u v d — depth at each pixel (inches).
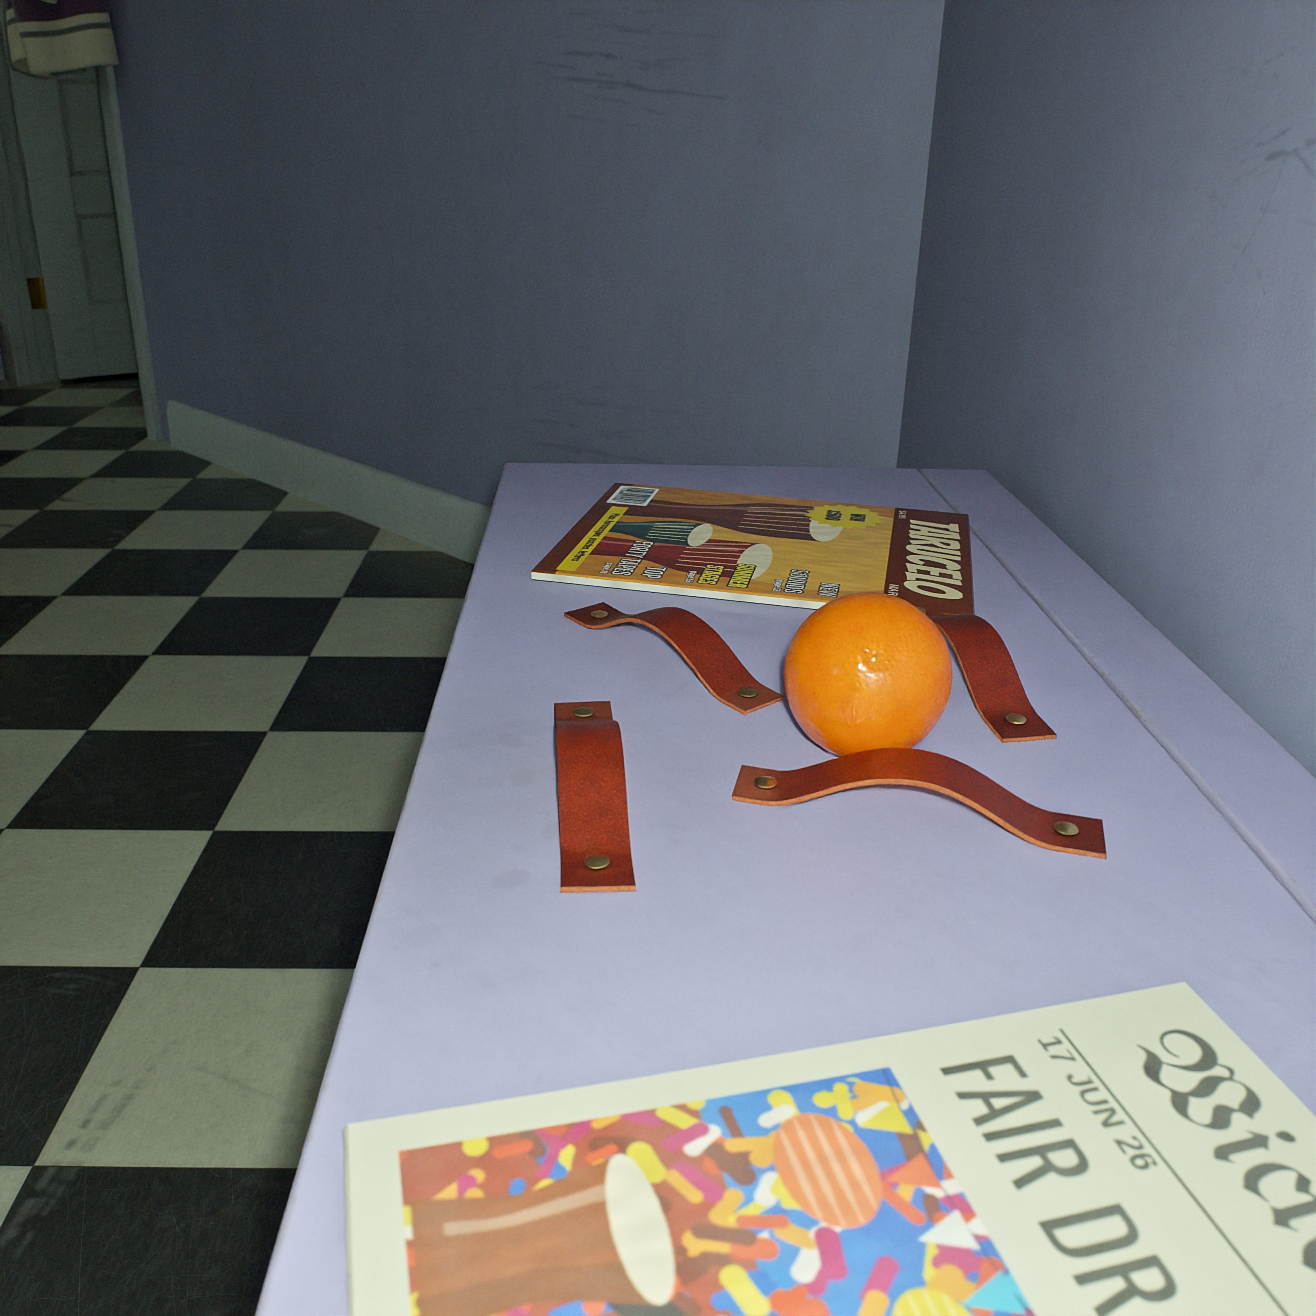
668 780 20.58
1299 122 23.61
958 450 47.39
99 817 51.82
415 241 77.74
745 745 21.81
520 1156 12.67
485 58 68.42
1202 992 15.71
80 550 83.56
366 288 82.99
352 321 85.32
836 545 31.54
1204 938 16.79
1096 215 33.84
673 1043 14.66
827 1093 13.63
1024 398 39.86
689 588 28.47
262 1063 38.56
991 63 43.04
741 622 27.19
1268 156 24.79
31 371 134.31
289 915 45.86
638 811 19.62
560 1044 14.59
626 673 24.53
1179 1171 12.63
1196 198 27.96
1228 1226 11.96
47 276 131.15
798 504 34.88
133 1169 34.38
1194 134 28.00
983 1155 12.82
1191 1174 12.59
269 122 85.31
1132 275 31.52
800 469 39.51
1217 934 16.88
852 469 39.69
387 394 84.95
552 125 66.37
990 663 23.71
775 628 26.92
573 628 26.63
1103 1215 12.09
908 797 20.24
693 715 22.86
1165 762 21.57
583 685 23.96
